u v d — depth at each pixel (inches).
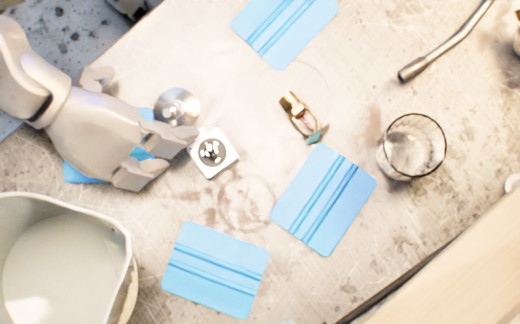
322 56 47.99
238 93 47.92
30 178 47.78
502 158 47.45
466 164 47.46
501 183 47.36
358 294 47.07
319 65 47.96
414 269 46.38
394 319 29.04
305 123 47.75
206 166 46.58
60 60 84.18
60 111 41.73
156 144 43.30
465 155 47.49
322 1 47.97
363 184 47.25
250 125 47.79
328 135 47.68
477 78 47.77
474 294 29.05
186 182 47.63
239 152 47.70
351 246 47.25
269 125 47.77
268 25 47.87
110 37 84.25
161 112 46.25
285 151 47.66
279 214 47.22
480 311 29.01
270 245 47.32
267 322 47.04
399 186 47.43
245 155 47.68
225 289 47.00
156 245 47.42
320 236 47.09
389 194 47.41
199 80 48.01
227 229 47.42
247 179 47.59
